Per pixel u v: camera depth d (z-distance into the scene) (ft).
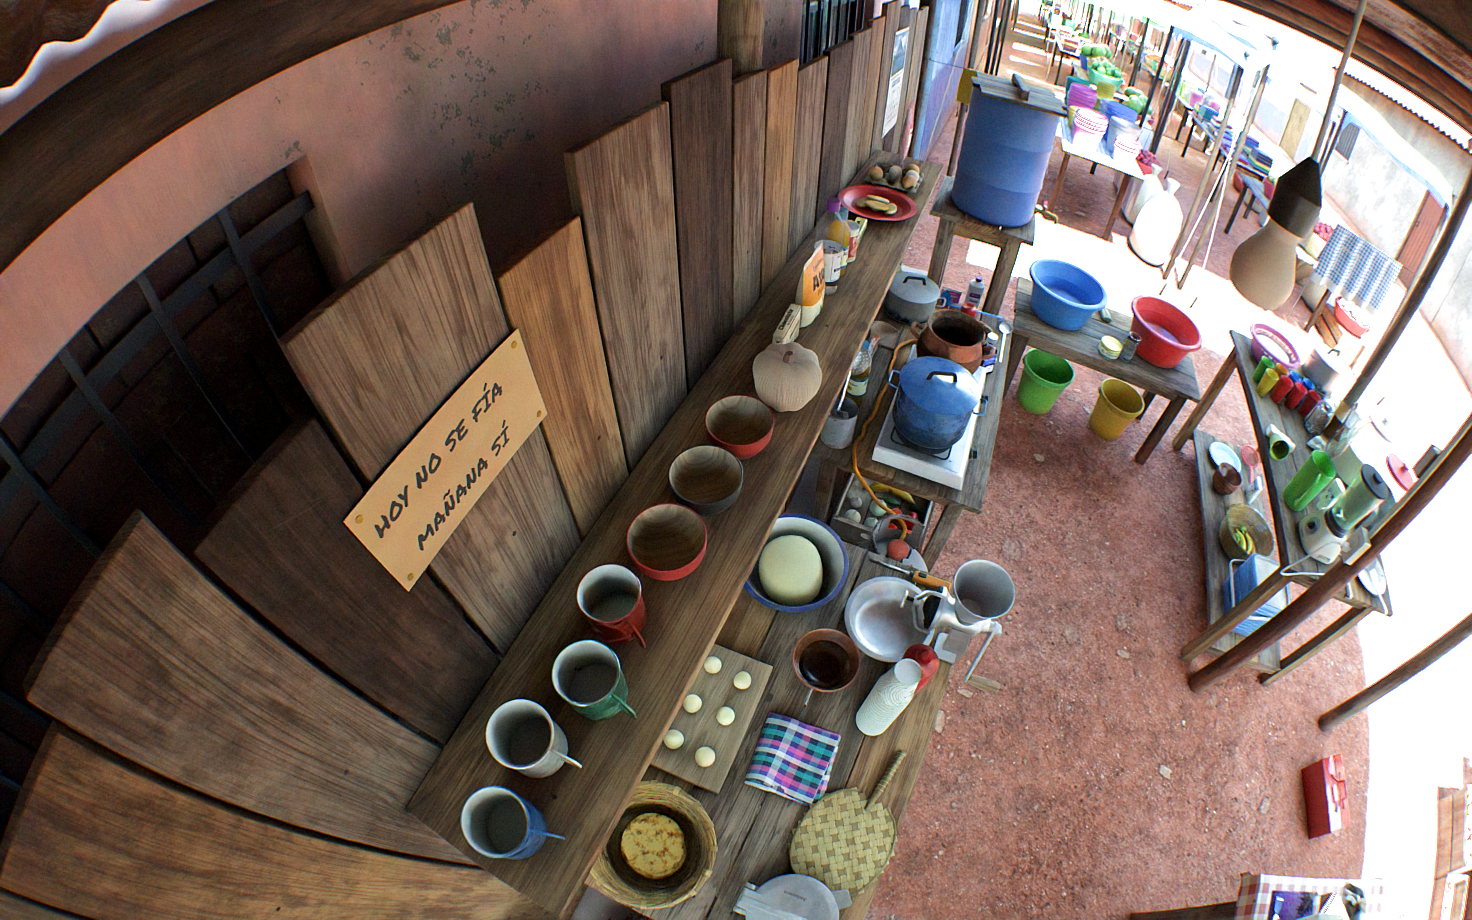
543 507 2.430
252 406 1.869
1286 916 2.432
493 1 1.985
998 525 8.210
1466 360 12.142
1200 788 5.356
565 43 2.516
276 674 1.237
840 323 3.987
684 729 4.048
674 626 2.551
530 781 2.056
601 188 2.054
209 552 0.992
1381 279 5.574
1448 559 7.003
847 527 7.439
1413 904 2.738
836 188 5.184
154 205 1.074
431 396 1.626
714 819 3.656
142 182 1.001
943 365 5.931
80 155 0.457
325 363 1.221
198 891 0.888
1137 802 5.397
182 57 0.569
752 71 2.892
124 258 1.033
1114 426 9.048
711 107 2.574
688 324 3.222
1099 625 7.079
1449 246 4.227
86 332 1.072
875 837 3.540
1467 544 7.160
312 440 1.242
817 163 4.418
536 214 2.883
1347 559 3.806
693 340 3.360
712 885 3.333
